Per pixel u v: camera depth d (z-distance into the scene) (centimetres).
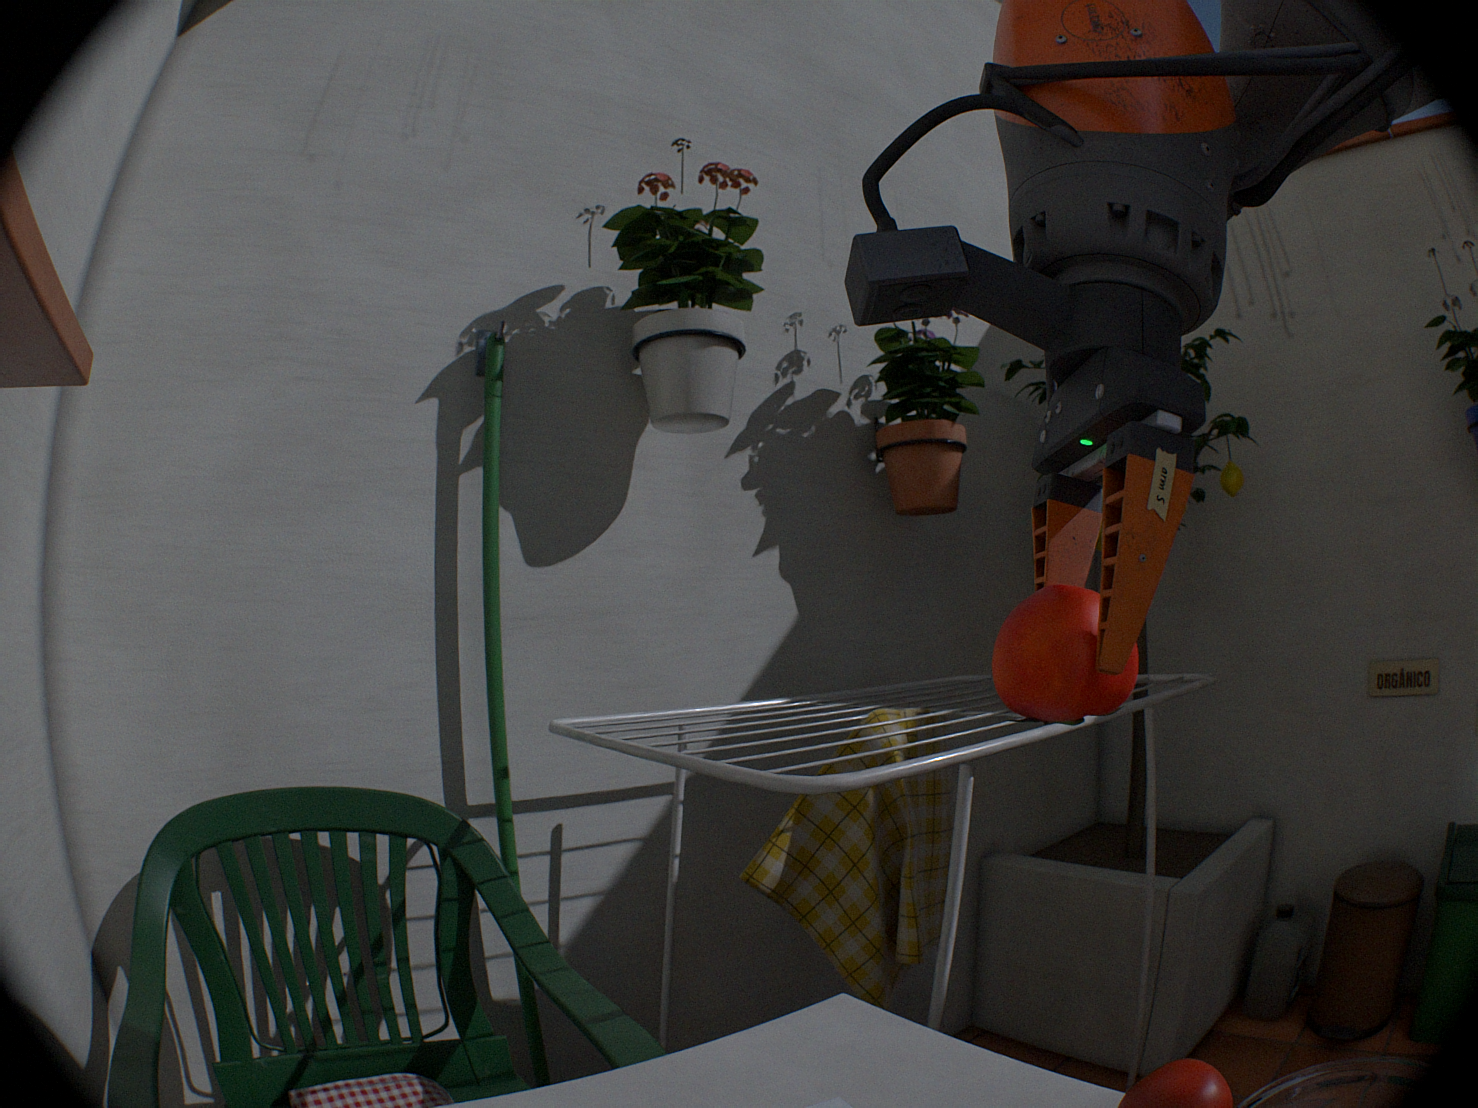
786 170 145.4
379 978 78.8
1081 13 24.4
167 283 78.4
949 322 170.3
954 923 64.1
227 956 67.9
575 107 118.1
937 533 160.4
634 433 121.4
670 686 121.6
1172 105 23.6
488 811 102.8
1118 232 24.9
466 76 105.9
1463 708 107.9
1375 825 124.8
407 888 94.3
